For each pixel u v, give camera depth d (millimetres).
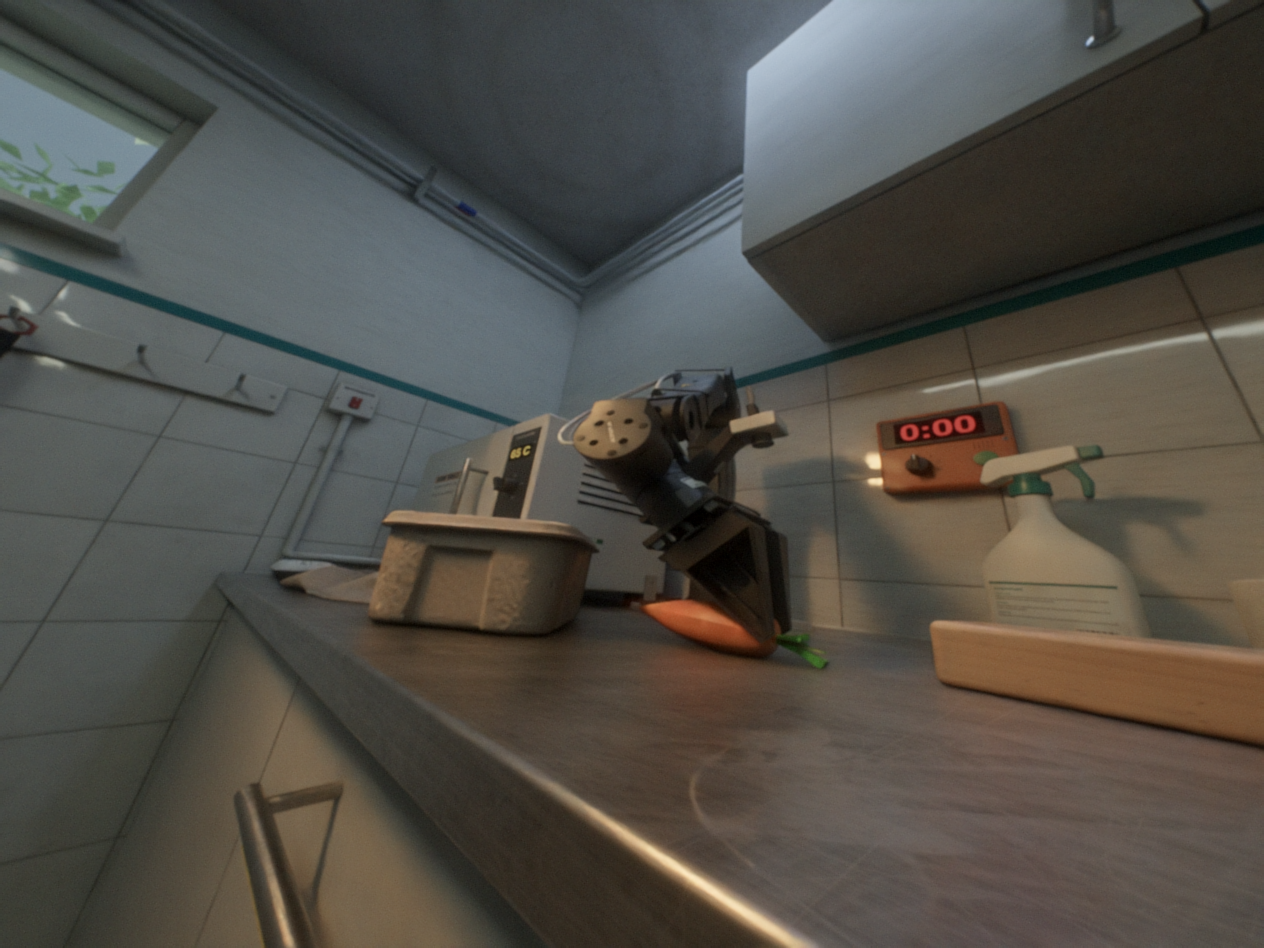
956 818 91
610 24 943
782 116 662
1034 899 67
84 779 639
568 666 211
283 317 934
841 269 621
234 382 837
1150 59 364
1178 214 496
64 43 828
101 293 745
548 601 308
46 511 661
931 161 460
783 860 72
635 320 1309
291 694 360
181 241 839
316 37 1011
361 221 1092
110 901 546
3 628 615
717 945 60
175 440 775
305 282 976
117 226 781
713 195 1123
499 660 212
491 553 313
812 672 249
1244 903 70
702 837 76
